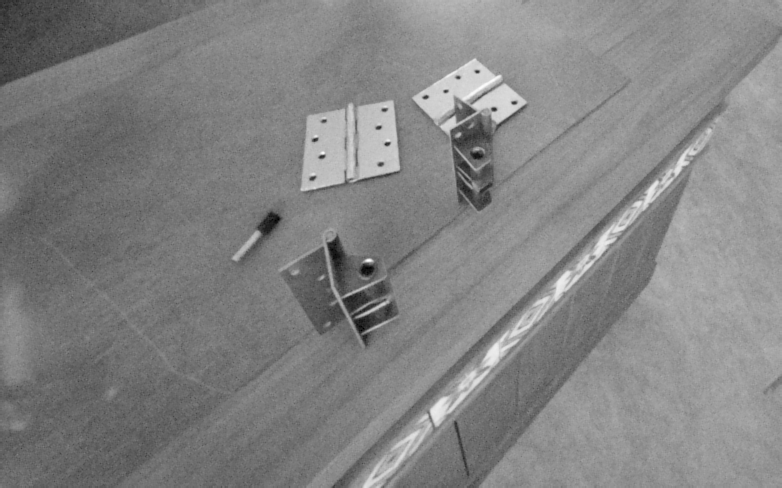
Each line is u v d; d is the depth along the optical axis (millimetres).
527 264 454
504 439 948
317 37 698
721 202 1465
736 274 1300
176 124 573
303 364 390
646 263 1145
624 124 584
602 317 1082
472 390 615
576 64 661
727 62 669
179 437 355
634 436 1037
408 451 554
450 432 666
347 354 396
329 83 628
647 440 1032
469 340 419
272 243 464
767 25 733
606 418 1060
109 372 383
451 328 411
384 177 522
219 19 731
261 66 651
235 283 435
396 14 741
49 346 397
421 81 633
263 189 509
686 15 750
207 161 534
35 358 390
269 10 749
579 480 983
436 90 615
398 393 376
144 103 598
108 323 410
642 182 718
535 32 712
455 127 429
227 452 349
